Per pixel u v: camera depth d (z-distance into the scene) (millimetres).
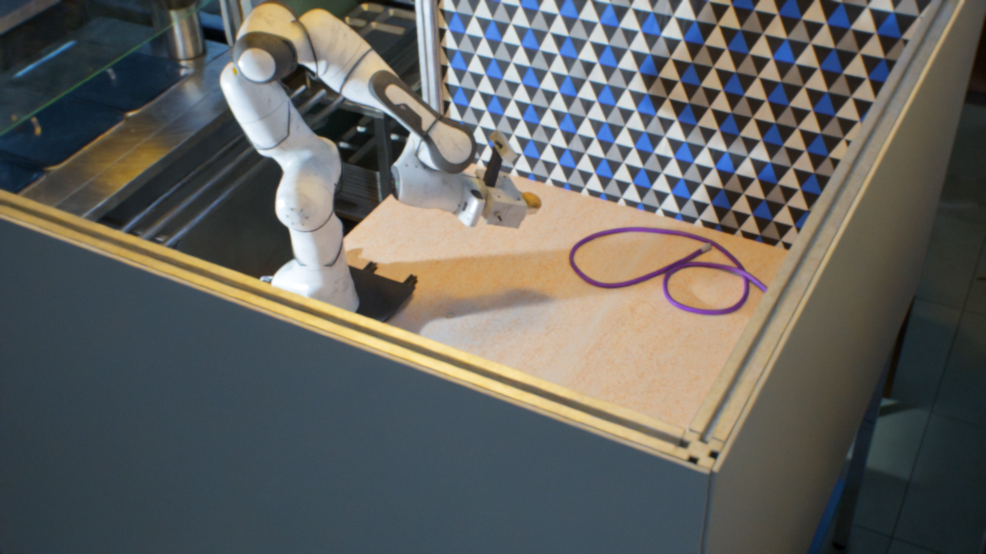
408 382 1246
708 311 2630
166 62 3704
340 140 4118
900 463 3478
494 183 2440
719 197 2828
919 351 3862
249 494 1557
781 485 1536
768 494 1450
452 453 1279
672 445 1127
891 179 1671
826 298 1422
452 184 2389
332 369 1302
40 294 1533
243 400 1431
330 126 4200
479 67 2968
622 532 1210
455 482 1307
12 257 1514
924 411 3645
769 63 2563
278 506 1537
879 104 1619
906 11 2349
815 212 1422
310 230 2432
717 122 2712
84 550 1945
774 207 2766
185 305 1376
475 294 2723
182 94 3547
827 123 2575
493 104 3013
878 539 3260
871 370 2241
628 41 2708
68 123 3424
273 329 1315
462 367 1237
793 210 2745
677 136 2789
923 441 3545
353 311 2639
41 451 1808
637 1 2638
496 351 2564
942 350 3862
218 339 1382
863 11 2393
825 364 1592
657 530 1180
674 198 2896
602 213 2963
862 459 3009
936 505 3348
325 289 2570
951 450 3512
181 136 3351
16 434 1818
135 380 1536
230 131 3686
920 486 3406
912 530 3280
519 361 2536
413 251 2863
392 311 2642
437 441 1280
